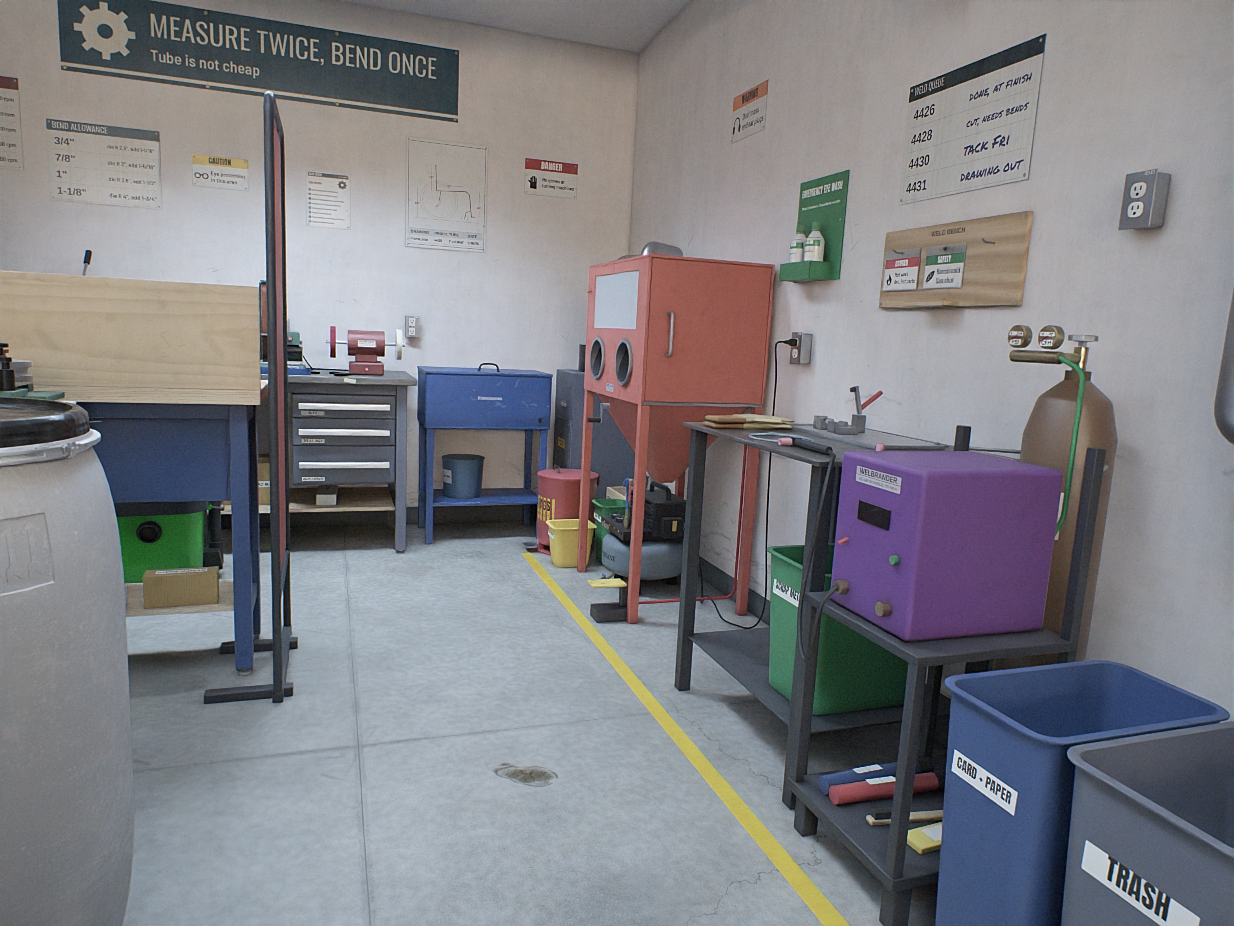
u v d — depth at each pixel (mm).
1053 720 1503
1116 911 1105
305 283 4239
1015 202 2085
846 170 2752
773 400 2988
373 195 4277
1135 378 1776
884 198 2577
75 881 1212
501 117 4422
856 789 1796
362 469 3902
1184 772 1260
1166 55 1707
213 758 2086
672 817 1932
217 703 2381
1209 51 1624
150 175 3933
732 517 3563
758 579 3349
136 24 3814
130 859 1373
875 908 1655
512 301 4605
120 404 2357
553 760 2161
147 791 1928
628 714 2445
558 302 4692
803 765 1875
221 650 2721
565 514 4079
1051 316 1982
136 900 1571
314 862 1707
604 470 4507
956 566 1548
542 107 4484
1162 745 1235
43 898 1169
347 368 4376
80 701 1194
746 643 2556
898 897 1573
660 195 4319
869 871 1771
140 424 2413
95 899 1257
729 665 2377
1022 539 1592
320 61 4090
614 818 1917
